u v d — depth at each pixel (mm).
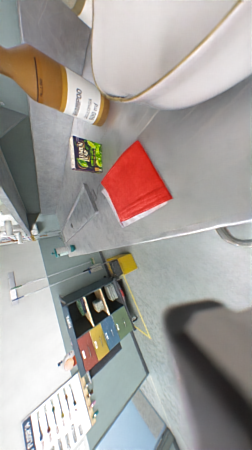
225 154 122
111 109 244
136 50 124
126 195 246
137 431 2012
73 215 640
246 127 108
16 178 604
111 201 306
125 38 117
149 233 230
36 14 214
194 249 1037
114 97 108
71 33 242
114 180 269
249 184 113
